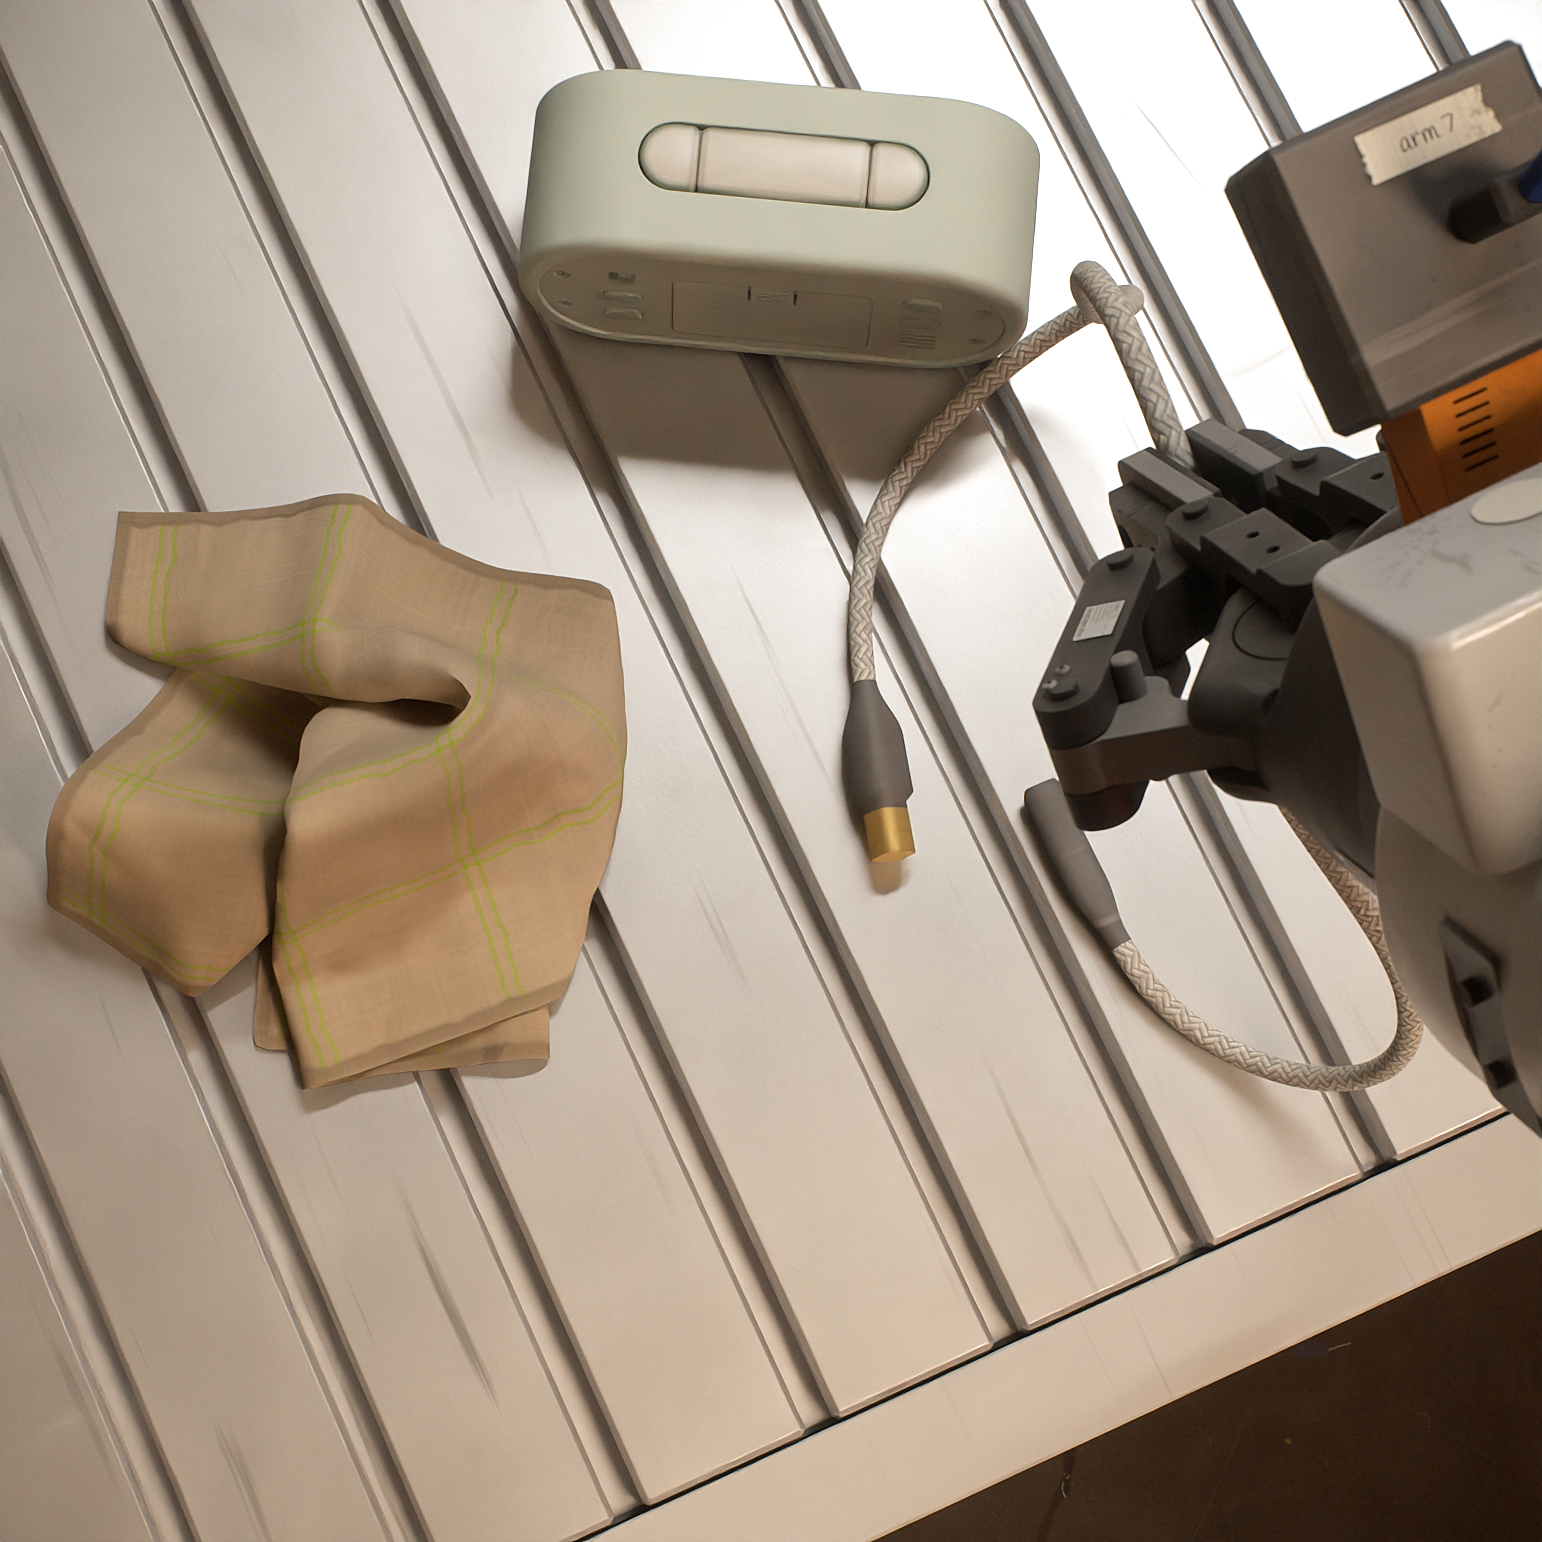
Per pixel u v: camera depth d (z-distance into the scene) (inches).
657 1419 34.18
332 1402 34.22
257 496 36.28
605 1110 34.87
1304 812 21.49
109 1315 34.34
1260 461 24.98
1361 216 18.95
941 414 36.24
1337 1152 34.87
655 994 35.14
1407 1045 32.58
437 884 34.87
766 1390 34.26
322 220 36.99
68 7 37.50
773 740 35.76
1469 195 18.66
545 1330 34.83
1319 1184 34.80
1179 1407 63.98
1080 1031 35.60
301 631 34.58
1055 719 22.58
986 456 36.49
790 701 35.86
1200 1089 35.00
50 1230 34.99
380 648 34.14
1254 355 36.79
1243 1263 34.73
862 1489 34.17
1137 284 37.46
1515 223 18.37
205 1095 35.32
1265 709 21.78
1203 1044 34.88
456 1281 34.46
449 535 36.21
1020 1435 34.31
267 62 37.39
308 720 35.67
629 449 36.45
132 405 36.99
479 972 34.94
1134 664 22.85
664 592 36.60
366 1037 34.75
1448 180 19.01
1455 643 16.87
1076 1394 34.41
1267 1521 63.54
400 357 36.65
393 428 36.47
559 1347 34.80
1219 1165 34.83
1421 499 19.93
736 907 35.36
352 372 37.03
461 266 36.89
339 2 37.56
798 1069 34.99
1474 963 18.17
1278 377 36.74
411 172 37.13
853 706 35.44
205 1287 34.41
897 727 35.37
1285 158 18.90
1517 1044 17.98
